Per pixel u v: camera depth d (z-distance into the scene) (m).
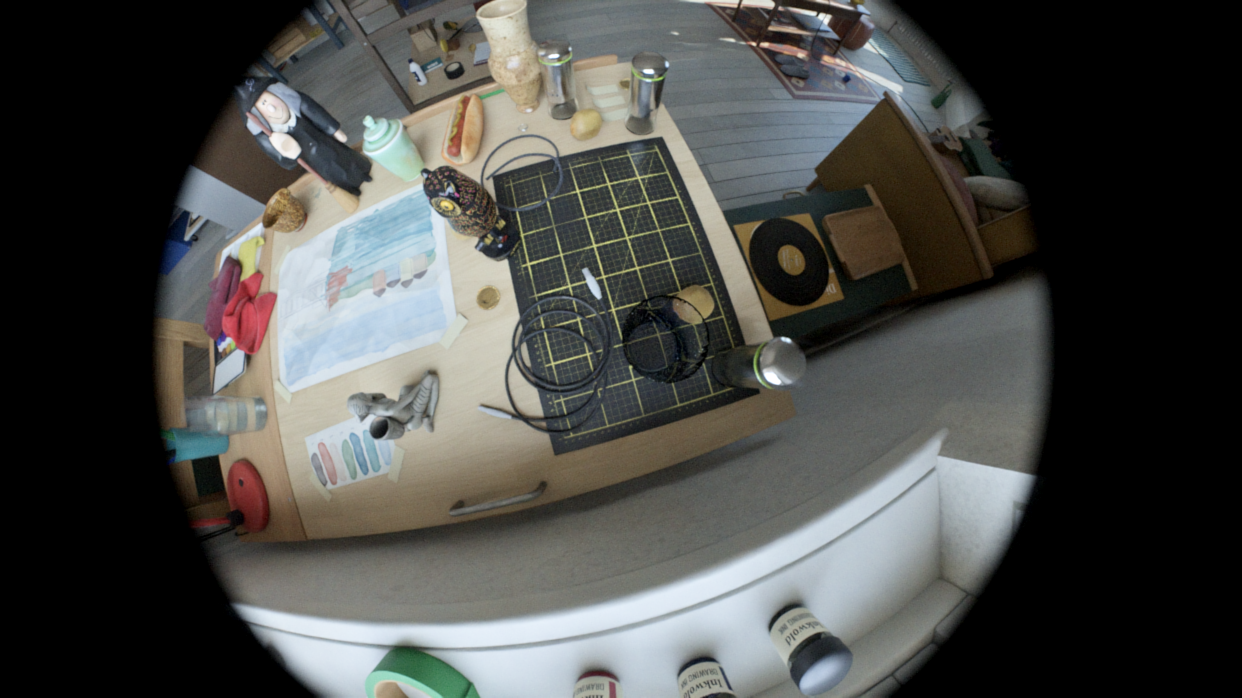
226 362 0.337
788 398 0.338
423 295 0.358
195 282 1.211
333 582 0.224
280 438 0.337
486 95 0.401
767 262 0.710
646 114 0.347
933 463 0.144
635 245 0.362
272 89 0.181
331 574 0.243
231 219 0.843
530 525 0.325
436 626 0.136
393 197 0.380
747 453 0.340
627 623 0.137
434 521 0.322
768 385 0.229
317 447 0.331
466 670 0.130
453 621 0.139
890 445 0.207
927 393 0.254
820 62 1.362
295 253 0.373
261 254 0.379
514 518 0.358
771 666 0.128
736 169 1.217
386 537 0.359
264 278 0.371
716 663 0.125
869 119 0.715
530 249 0.363
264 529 0.311
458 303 0.358
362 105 1.339
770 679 0.126
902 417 0.240
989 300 0.449
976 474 0.111
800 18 1.241
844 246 0.715
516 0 0.235
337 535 0.315
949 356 0.310
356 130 1.305
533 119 0.396
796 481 0.233
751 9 1.258
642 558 0.206
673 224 0.366
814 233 0.724
